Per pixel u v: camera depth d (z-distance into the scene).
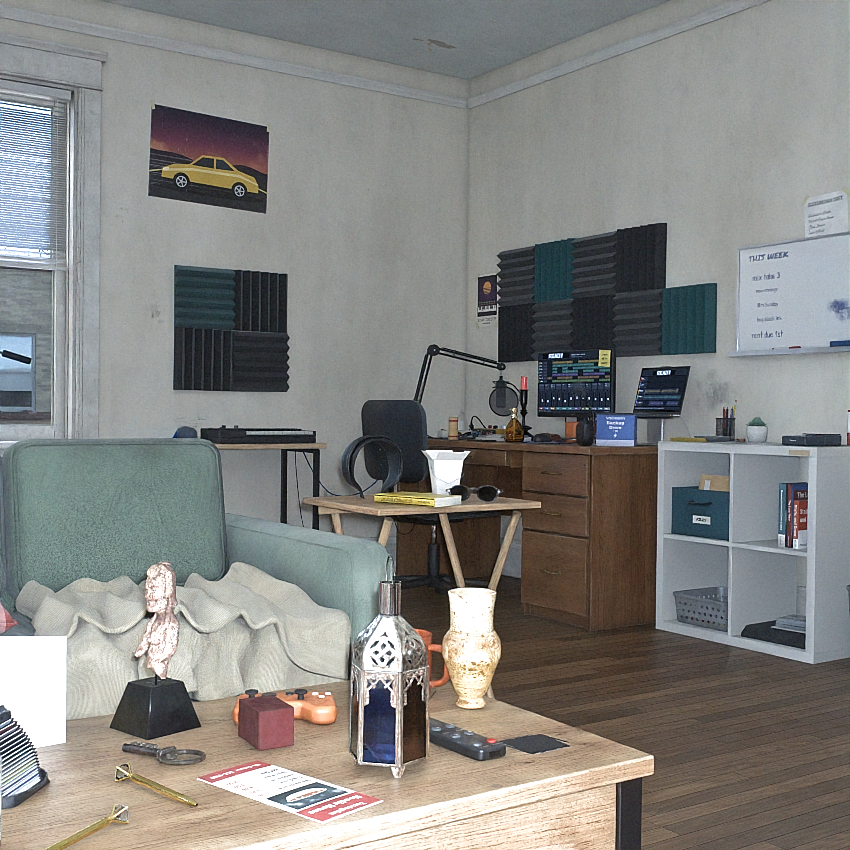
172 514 2.759
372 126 6.087
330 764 1.419
